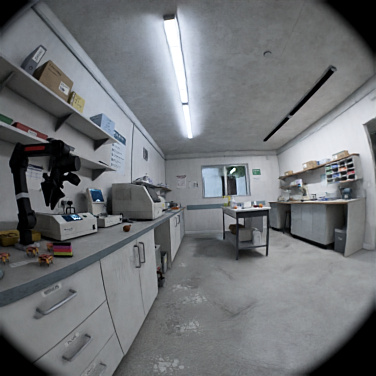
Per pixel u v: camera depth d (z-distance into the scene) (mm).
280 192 4604
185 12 817
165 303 1292
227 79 1761
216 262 2365
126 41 1105
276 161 4745
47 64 574
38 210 789
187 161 5151
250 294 1290
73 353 233
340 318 423
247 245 2456
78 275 438
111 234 898
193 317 1048
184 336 804
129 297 782
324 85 1395
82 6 558
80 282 436
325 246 1846
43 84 598
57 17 555
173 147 4581
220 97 2192
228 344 660
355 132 1442
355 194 1520
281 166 4539
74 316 339
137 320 802
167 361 542
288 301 975
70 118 1007
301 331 540
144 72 1618
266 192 4677
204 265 2286
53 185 423
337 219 1841
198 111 2635
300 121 2652
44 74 580
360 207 1330
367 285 515
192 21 919
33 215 471
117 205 1682
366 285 527
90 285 486
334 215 1864
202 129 3399
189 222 4897
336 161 1992
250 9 690
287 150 4054
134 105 2343
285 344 487
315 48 862
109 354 399
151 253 1329
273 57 1229
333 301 660
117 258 745
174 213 2609
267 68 1435
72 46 902
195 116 2817
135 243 1010
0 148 495
